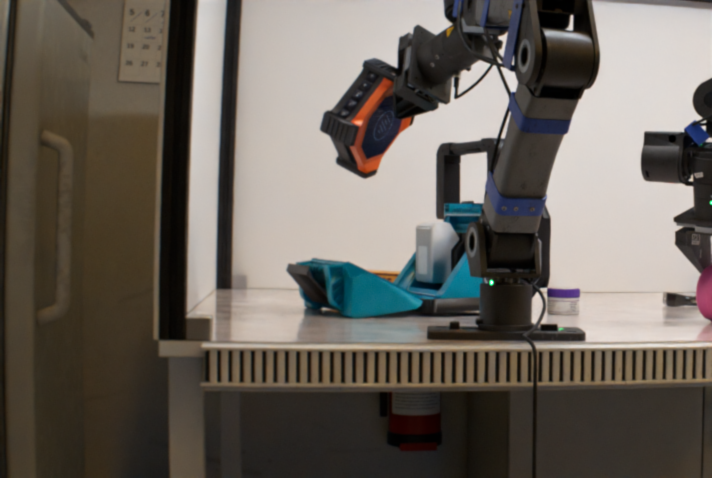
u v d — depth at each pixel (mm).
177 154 1244
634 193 2432
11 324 1708
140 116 2705
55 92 1877
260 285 2206
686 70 2474
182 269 1235
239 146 2203
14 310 1710
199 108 1691
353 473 2841
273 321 1512
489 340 1359
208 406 2733
